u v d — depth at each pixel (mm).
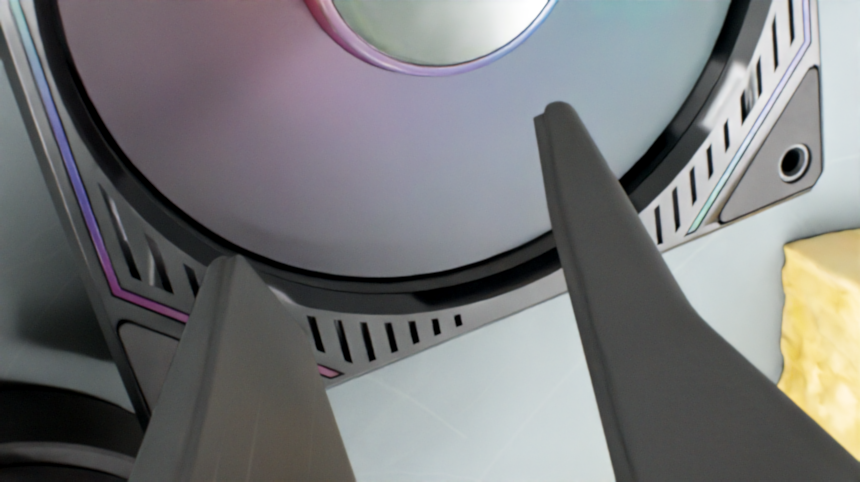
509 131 172
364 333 172
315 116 159
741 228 223
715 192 184
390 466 213
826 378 228
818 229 232
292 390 98
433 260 175
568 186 81
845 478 53
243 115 155
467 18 157
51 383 180
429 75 158
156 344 156
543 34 168
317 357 167
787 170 191
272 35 152
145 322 154
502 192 175
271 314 101
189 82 150
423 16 155
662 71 178
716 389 61
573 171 82
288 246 165
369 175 166
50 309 175
